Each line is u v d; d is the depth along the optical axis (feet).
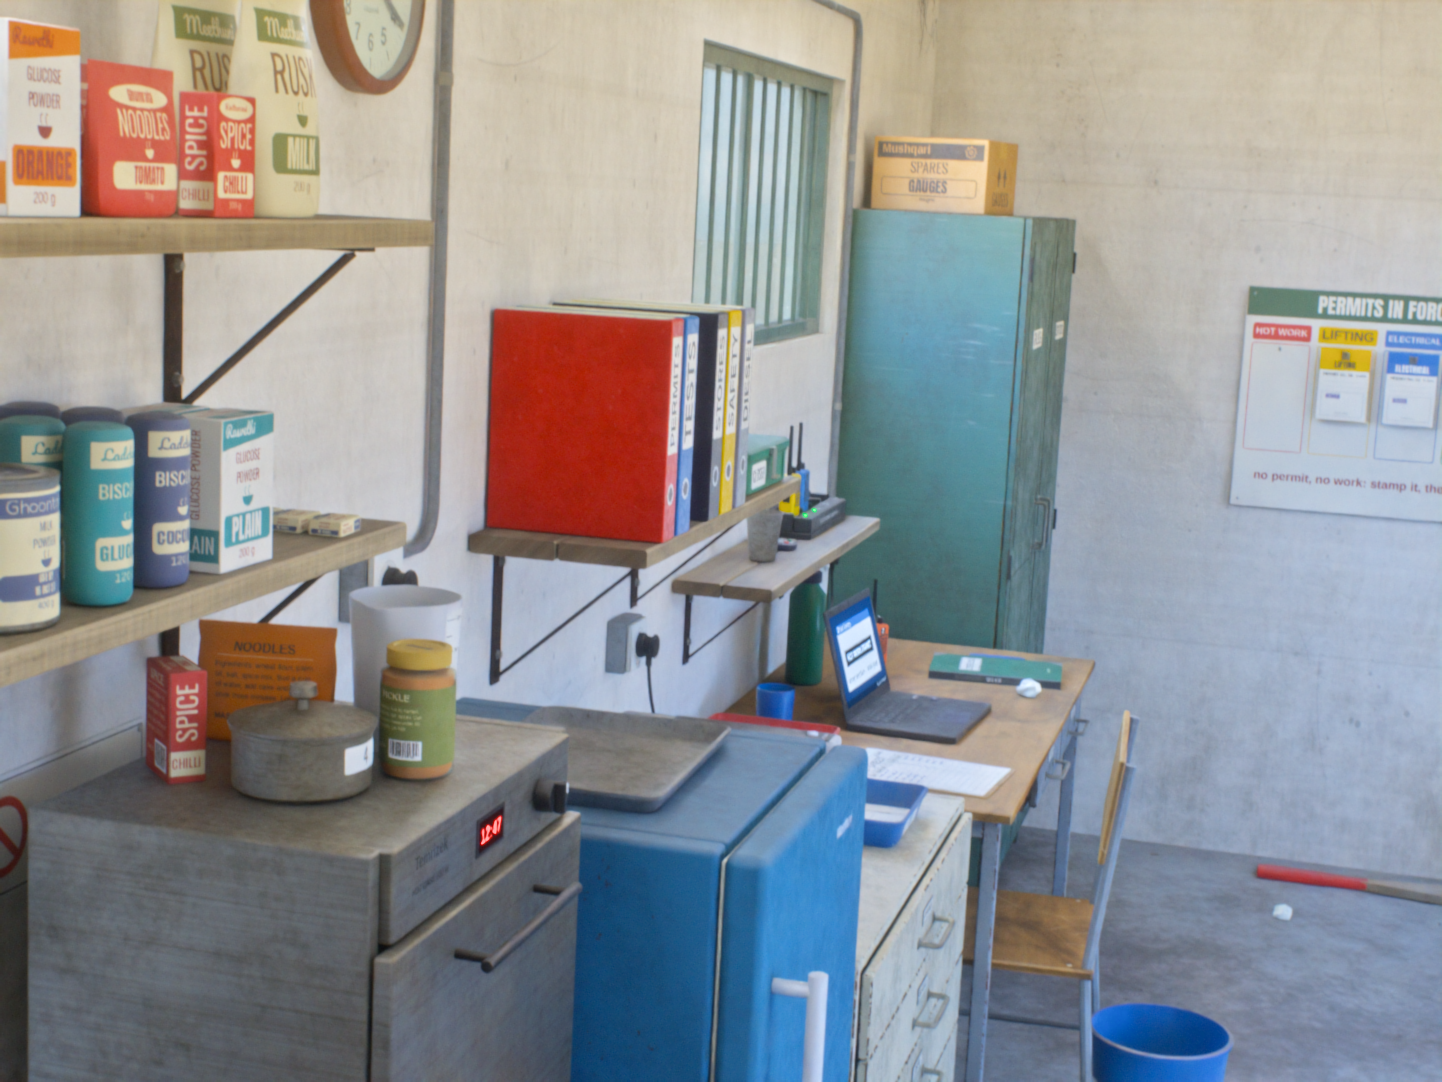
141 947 6.081
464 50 9.322
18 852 6.549
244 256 7.597
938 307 16.958
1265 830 20.196
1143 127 19.604
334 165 8.214
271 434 6.514
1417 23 18.837
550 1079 7.288
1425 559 19.453
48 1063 6.224
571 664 11.471
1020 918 13.654
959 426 17.045
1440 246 19.043
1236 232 19.508
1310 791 20.030
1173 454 19.943
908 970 10.639
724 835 7.730
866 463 17.297
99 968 6.130
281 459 8.014
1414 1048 15.695
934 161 17.082
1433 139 18.935
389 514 9.007
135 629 5.749
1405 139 18.999
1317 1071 15.178
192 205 5.954
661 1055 7.700
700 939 7.595
